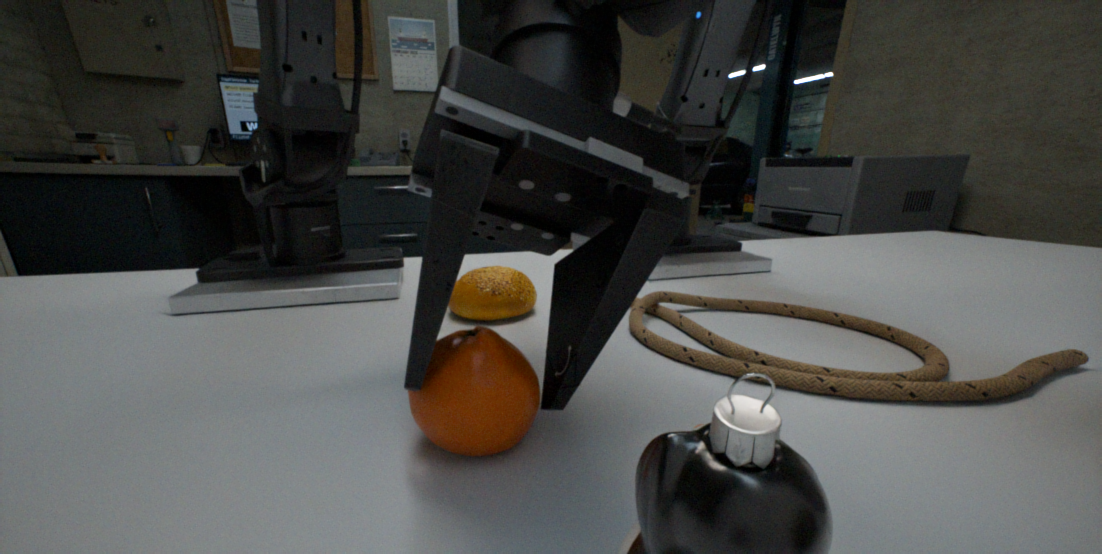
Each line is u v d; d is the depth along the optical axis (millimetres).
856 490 175
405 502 167
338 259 462
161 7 2042
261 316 370
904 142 1601
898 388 236
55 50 2043
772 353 298
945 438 209
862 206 1276
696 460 87
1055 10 1262
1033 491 178
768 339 322
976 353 301
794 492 80
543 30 177
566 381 191
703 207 9714
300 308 390
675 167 174
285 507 165
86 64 2008
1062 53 1252
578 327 188
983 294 434
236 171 1803
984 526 160
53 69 2057
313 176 417
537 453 196
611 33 186
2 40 1855
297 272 436
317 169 415
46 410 233
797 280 485
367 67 2343
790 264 561
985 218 1406
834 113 1838
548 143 145
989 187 1393
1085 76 1217
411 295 429
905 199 1310
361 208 1993
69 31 2038
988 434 213
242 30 2167
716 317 368
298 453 195
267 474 182
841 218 1301
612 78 190
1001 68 1359
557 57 172
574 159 148
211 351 301
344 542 150
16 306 397
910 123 1580
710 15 407
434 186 142
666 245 172
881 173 1261
